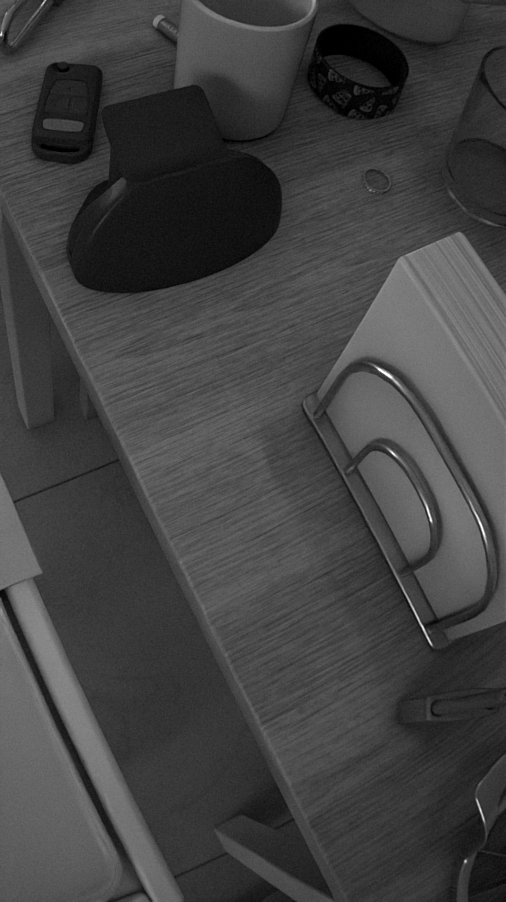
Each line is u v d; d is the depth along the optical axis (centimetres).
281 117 47.5
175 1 55.0
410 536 33.6
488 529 26.6
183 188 39.1
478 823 27.4
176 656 100.6
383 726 30.9
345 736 30.8
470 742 30.1
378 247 44.2
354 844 28.0
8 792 29.5
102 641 101.7
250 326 41.4
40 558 107.5
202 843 86.8
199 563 35.1
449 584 31.2
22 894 26.9
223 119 46.1
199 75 44.2
